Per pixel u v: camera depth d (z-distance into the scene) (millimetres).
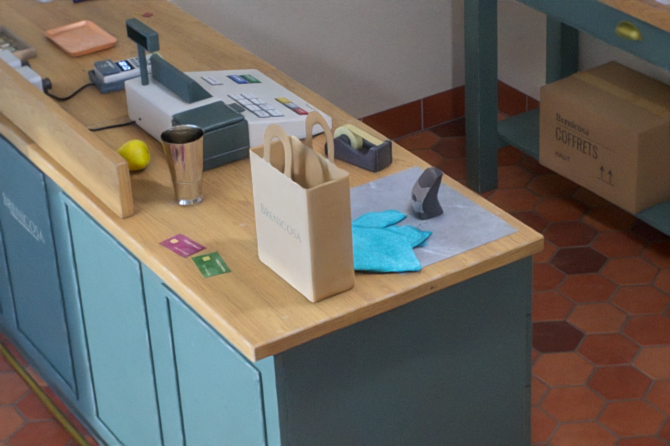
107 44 4112
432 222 3260
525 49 5562
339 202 2953
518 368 3337
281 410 3024
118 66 3917
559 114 4854
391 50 5495
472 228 3231
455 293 3152
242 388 3133
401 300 3052
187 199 3361
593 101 4782
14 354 4596
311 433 3090
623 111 4714
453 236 3207
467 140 5244
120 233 3307
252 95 3673
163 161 3556
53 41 4156
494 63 5091
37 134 3635
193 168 3323
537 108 5360
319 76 5374
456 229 3230
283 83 3884
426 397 3223
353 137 3488
